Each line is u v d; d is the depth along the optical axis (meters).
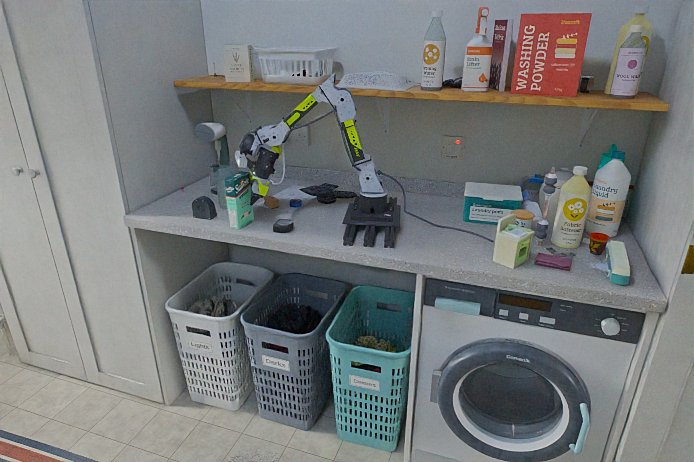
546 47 1.408
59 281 1.976
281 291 2.114
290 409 1.909
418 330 1.486
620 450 1.395
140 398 2.107
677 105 1.322
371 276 2.169
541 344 1.396
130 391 2.109
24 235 1.949
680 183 1.216
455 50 1.689
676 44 1.407
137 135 1.705
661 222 1.317
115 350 2.043
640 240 1.485
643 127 1.588
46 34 1.526
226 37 1.957
